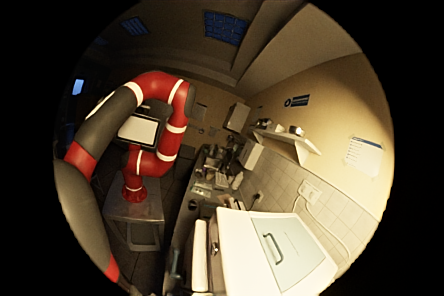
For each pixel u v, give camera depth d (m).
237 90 2.119
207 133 2.721
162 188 1.729
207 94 2.435
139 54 1.216
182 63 1.696
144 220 0.396
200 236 0.237
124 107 0.151
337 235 0.135
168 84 0.249
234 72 1.661
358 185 0.147
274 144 0.900
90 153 0.078
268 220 0.293
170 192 1.746
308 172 0.460
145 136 0.445
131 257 0.358
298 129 0.497
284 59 0.646
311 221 0.307
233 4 0.272
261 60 0.840
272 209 0.611
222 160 2.051
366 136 0.136
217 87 2.389
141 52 1.188
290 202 0.499
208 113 2.580
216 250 0.162
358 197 0.127
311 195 0.373
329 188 0.296
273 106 1.110
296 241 0.198
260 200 0.776
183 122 0.346
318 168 0.406
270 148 0.942
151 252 0.580
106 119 0.109
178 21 0.556
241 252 0.154
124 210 0.355
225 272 0.100
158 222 0.460
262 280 0.080
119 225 0.600
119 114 0.141
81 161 0.056
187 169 2.208
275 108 1.055
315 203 0.338
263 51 0.677
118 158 1.631
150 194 0.602
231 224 0.237
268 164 0.876
